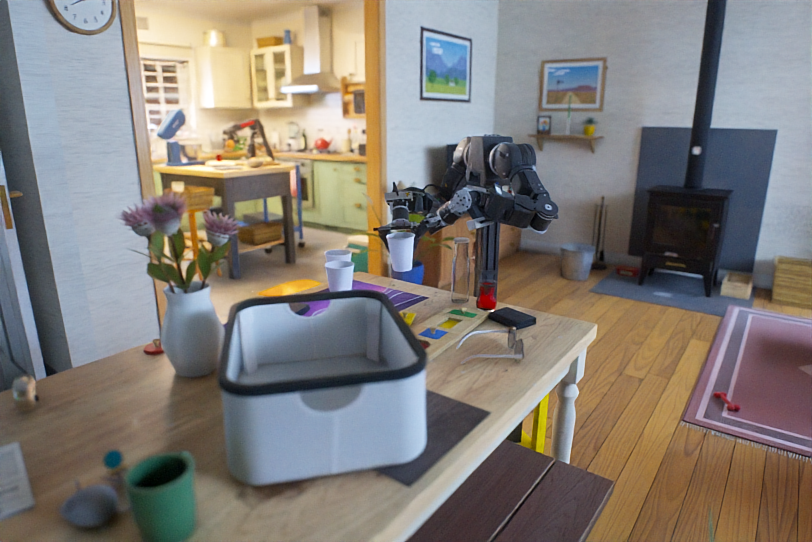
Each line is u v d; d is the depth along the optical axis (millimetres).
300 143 6957
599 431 2235
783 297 3746
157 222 937
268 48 6475
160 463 699
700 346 3072
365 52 3775
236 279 4388
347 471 800
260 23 6900
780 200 3954
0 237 1997
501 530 1120
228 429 763
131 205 2492
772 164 3934
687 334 3247
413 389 795
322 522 708
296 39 6592
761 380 2644
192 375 1104
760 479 1910
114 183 2410
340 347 1161
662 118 4327
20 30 2005
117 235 2462
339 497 757
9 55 2052
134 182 2485
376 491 770
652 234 4022
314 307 1526
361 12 5904
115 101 2349
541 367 1158
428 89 4259
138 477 679
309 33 6116
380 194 3998
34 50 2057
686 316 3548
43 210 2187
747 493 1838
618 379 2687
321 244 5617
